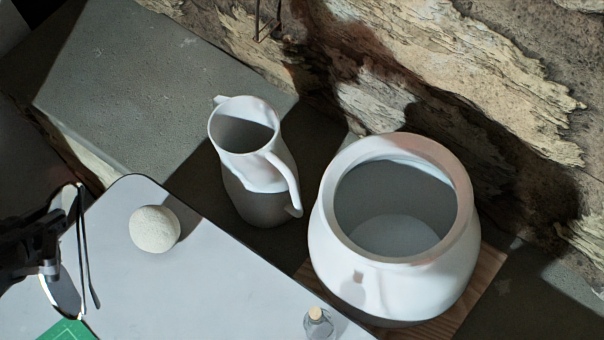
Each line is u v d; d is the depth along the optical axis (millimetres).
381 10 808
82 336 832
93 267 868
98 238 882
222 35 1176
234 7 1040
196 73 1196
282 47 1030
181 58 1208
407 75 878
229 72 1196
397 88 934
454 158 812
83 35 1229
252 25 1036
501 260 1046
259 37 1052
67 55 1213
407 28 805
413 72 864
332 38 957
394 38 831
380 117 1022
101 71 1200
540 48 716
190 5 1162
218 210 1099
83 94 1183
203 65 1202
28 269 546
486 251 1052
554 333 1019
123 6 1251
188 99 1177
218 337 833
